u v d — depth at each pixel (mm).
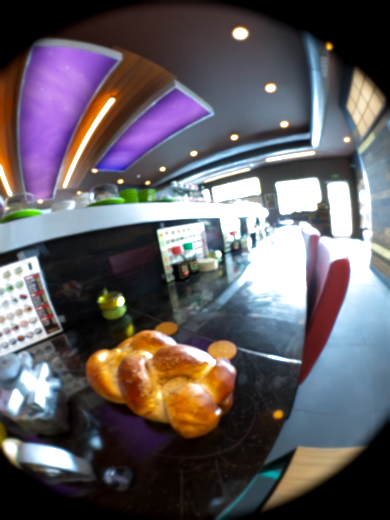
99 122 1658
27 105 524
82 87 719
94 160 2662
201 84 1218
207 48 566
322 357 649
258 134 2593
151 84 1136
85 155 2498
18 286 258
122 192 974
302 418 348
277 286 426
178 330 325
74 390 163
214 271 704
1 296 217
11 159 1317
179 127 2017
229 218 1133
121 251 509
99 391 144
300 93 962
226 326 307
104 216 438
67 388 164
